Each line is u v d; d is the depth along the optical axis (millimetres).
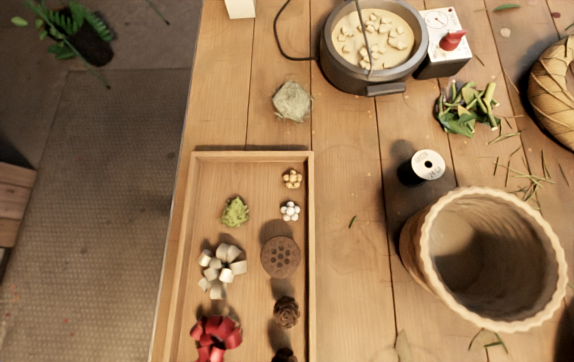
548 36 446
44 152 1463
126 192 1361
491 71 433
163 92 1532
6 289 1252
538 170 380
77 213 1344
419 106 422
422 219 279
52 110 1550
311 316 311
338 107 431
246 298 345
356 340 331
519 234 292
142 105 1515
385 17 410
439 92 428
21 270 1275
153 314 1179
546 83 378
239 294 347
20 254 1299
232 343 302
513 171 380
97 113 1518
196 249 368
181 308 340
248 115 437
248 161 402
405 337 327
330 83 445
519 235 292
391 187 386
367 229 370
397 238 364
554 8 462
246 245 365
